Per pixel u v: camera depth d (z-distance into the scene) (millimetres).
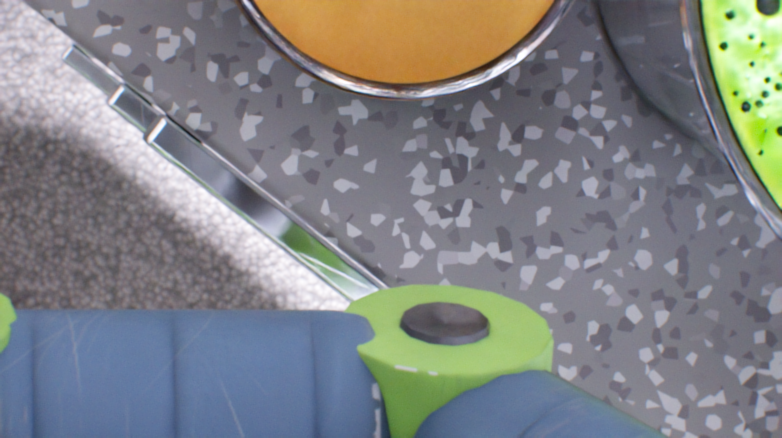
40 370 150
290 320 155
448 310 158
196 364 151
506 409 148
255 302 1273
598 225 368
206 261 1266
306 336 154
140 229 1257
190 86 354
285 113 357
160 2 352
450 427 150
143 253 1259
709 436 375
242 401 150
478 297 162
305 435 150
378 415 152
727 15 261
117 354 151
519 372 152
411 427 152
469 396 150
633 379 372
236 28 354
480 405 150
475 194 364
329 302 1280
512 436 147
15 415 148
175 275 1263
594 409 148
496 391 150
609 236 368
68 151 1246
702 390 374
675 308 372
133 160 1253
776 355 376
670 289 371
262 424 150
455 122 362
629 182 368
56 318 153
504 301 161
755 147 263
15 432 148
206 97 355
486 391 150
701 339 373
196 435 149
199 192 1261
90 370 150
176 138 458
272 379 151
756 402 376
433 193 362
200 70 354
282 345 153
